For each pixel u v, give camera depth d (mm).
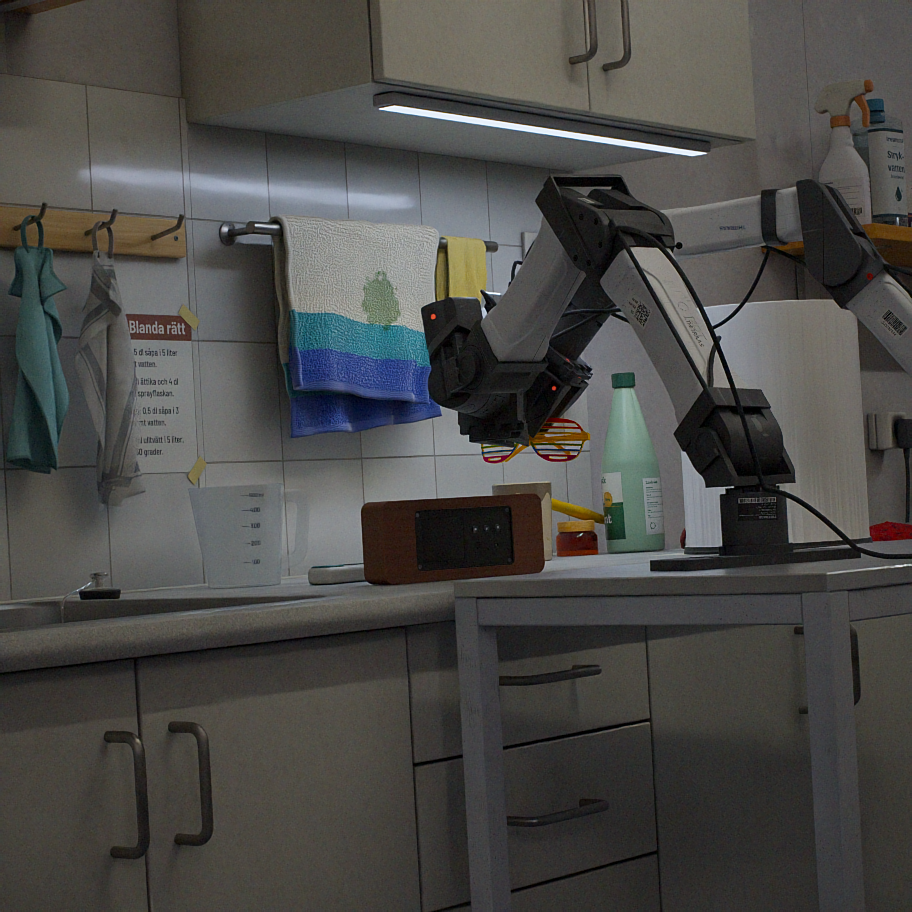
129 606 2373
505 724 2291
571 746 2374
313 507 2927
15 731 1808
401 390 2946
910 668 2947
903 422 4037
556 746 2354
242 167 2860
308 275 2833
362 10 2602
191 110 2783
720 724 2594
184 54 2789
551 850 2338
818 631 1859
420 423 3100
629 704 2458
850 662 1868
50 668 1842
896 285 2523
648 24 3005
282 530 2880
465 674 2145
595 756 2406
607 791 2419
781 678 2701
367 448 3013
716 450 2114
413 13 2631
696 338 2189
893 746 2902
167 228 2735
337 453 2967
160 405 2728
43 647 1796
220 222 2824
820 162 3990
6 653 1767
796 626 2731
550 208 2309
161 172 2751
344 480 2975
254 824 2009
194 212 2790
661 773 2498
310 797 2066
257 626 1982
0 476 2535
